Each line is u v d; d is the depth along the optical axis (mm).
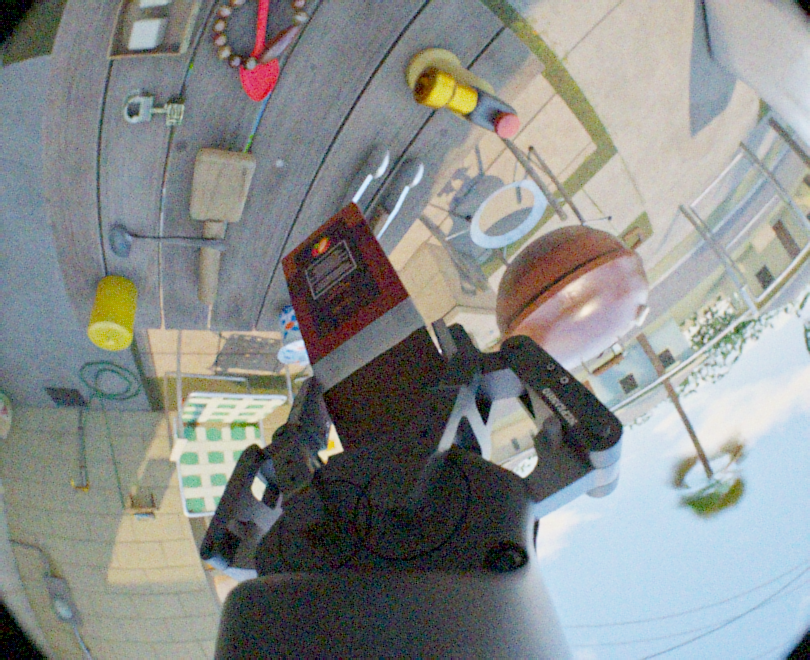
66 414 1202
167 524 1378
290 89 223
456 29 216
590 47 719
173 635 826
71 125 113
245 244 361
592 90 908
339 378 149
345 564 58
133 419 1624
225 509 86
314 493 72
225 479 1335
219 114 211
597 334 631
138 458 1501
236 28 147
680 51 682
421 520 63
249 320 492
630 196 1691
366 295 158
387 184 373
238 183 243
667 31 593
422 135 325
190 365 1530
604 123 1084
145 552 1132
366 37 203
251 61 171
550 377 84
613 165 1368
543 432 77
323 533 65
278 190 318
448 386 94
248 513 91
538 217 1037
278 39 161
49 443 974
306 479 81
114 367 1209
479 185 1249
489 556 51
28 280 522
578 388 75
